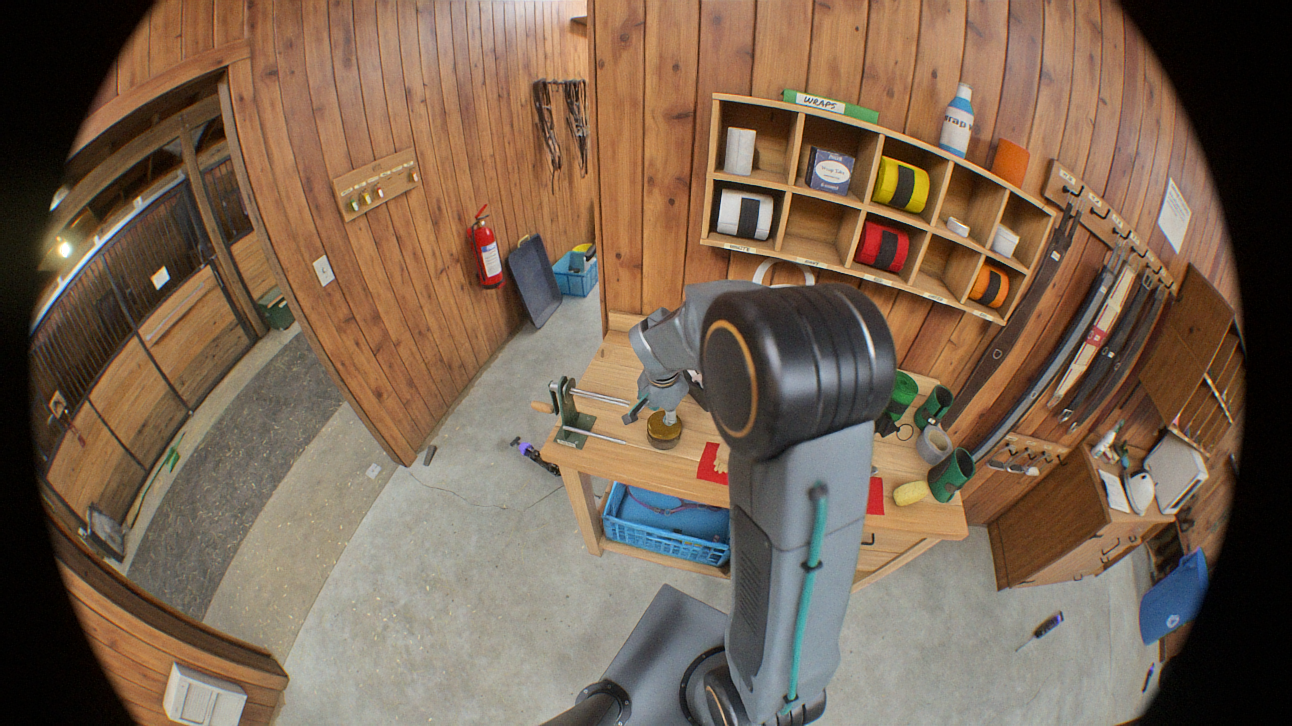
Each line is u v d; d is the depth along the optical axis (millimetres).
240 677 469
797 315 168
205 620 692
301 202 856
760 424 170
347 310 1229
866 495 188
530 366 2392
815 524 175
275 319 2683
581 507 1107
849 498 184
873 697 893
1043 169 405
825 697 247
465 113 1525
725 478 808
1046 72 229
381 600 1205
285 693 673
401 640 1088
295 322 2979
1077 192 358
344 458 1766
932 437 841
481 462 1826
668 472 823
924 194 547
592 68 674
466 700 951
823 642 208
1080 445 776
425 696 924
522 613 1268
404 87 1086
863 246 681
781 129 666
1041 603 886
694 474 818
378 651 1021
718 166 734
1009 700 579
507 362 2422
